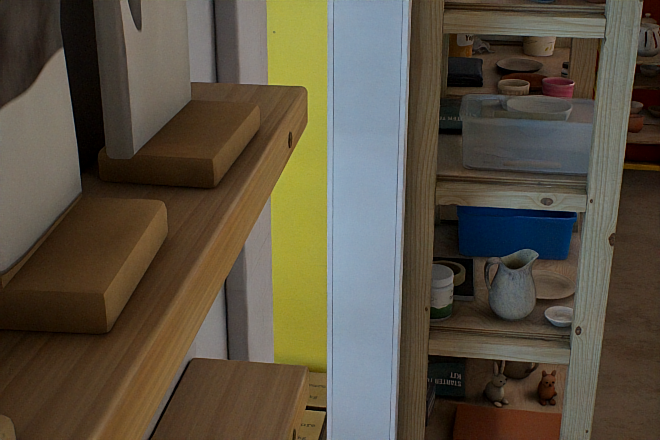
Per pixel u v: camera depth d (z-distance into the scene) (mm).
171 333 212
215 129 295
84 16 290
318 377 2787
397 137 1879
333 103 1872
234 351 554
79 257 213
